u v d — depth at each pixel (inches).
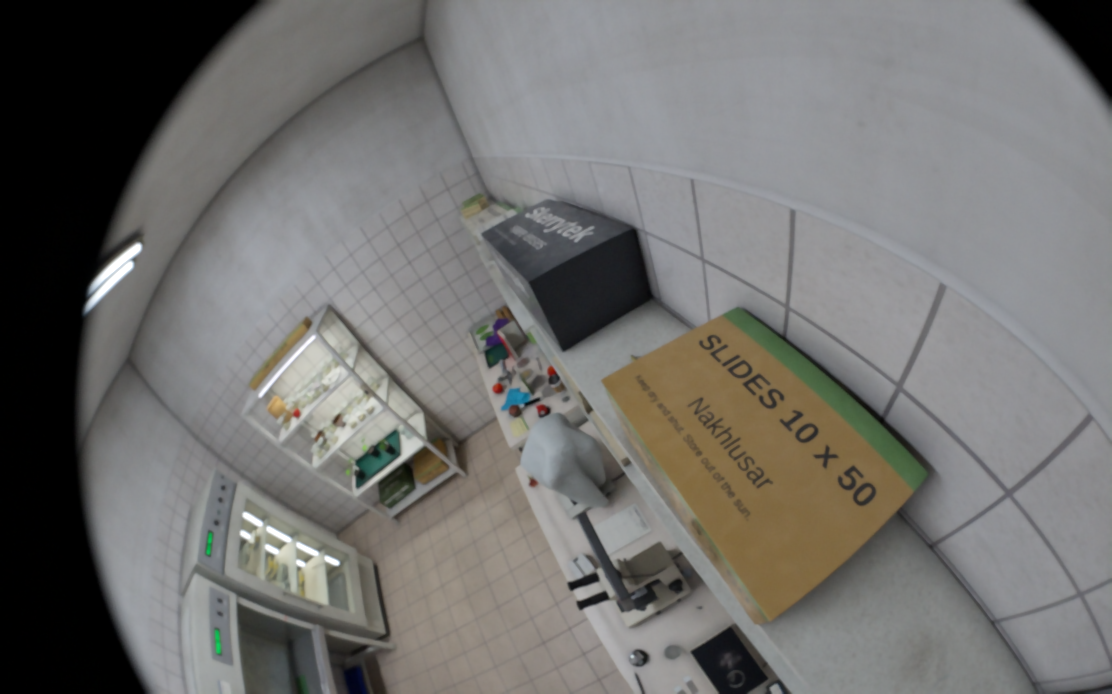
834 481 10.66
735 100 8.81
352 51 20.35
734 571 9.83
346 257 59.25
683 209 15.80
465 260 79.92
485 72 23.87
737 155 10.84
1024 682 5.60
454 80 35.42
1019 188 3.22
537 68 16.56
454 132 55.68
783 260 12.34
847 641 10.92
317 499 90.86
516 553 88.81
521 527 93.30
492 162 46.79
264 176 30.85
